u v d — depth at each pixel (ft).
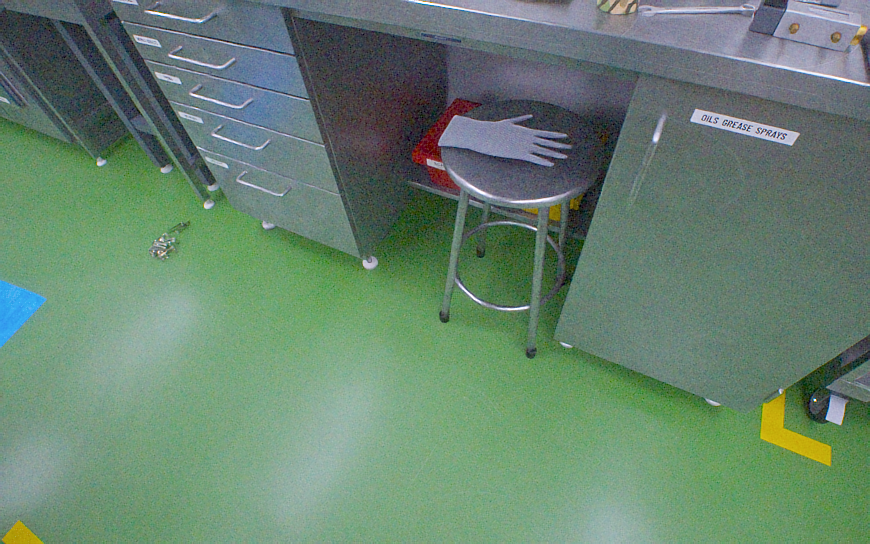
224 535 3.237
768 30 1.582
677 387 3.373
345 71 3.037
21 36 4.910
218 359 4.122
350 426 3.682
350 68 3.075
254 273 4.712
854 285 2.020
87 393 3.980
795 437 3.412
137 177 5.805
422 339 4.132
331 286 4.554
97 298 4.631
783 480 3.237
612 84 4.011
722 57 1.531
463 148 2.819
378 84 3.455
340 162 3.355
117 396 3.948
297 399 3.848
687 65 1.605
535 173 2.648
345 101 3.153
